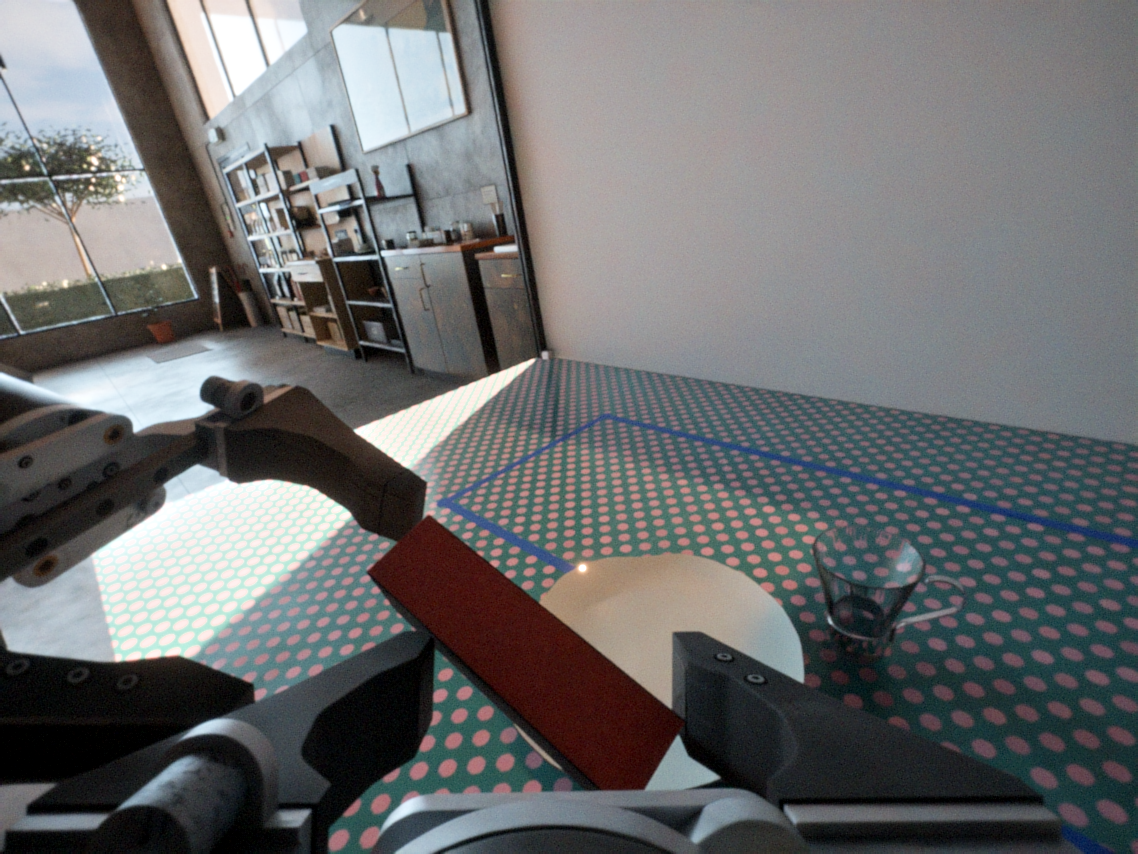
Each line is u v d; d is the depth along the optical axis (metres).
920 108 0.585
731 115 0.728
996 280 0.595
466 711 0.383
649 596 0.452
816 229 0.707
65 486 0.169
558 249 1.056
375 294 4.687
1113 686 0.332
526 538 0.568
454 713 0.382
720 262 0.822
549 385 1.018
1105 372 0.560
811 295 0.743
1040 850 0.076
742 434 0.717
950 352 0.652
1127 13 0.463
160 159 7.678
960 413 0.669
